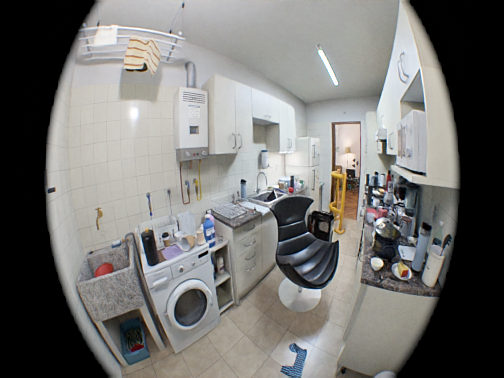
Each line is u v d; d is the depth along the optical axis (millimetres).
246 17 1152
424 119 347
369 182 2440
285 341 1100
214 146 1493
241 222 1459
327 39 1348
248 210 1761
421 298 308
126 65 670
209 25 1196
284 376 787
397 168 653
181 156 1310
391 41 912
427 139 322
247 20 1194
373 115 2281
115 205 981
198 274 1113
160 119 1286
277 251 1642
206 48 1572
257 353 1014
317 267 1539
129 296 715
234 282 1523
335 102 3349
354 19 913
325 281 1244
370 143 2417
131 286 738
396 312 420
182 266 988
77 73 511
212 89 1429
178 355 897
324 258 1554
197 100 1375
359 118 2952
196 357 926
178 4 834
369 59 1436
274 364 901
